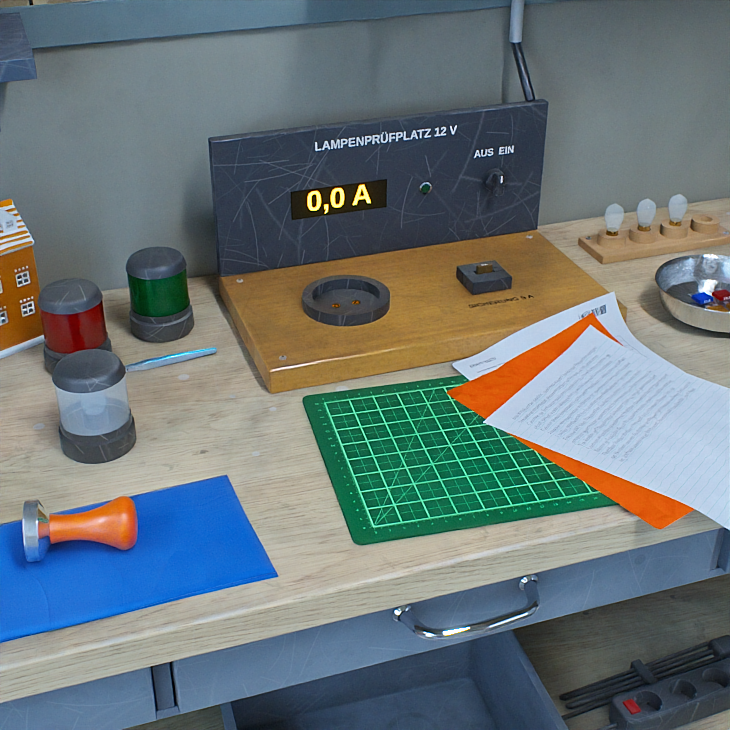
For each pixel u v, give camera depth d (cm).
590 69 143.0
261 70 129.0
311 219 131.9
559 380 115.8
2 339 121.4
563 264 134.5
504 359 119.8
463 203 137.6
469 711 159.0
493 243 139.8
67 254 132.4
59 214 129.7
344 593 90.4
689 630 173.1
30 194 127.4
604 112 146.8
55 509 98.9
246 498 100.1
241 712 155.3
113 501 92.6
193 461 105.0
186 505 98.7
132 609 87.5
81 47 121.3
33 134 124.2
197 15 122.9
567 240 147.6
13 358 121.8
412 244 138.2
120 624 86.5
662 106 149.3
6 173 125.4
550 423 109.2
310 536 95.5
